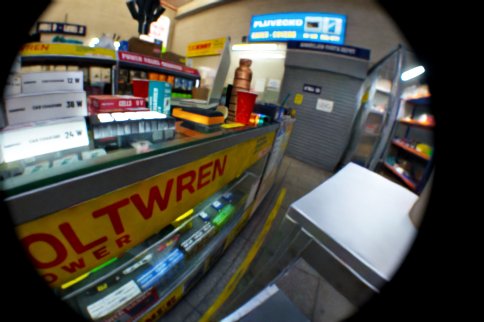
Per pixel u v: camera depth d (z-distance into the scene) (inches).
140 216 7.43
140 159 6.26
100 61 40.29
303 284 24.42
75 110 5.66
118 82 48.93
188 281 18.30
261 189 42.61
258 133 19.12
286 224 5.67
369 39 67.17
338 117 86.31
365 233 3.79
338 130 88.01
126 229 6.79
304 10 91.28
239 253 33.22
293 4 94.72
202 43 165.64
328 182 7.78
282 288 24.05
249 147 18.69
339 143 88.86
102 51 41.02
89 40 115.06
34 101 3.86
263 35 119.56
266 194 60.74
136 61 52.00
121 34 141.18
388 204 5.55
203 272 23.45
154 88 13.49
